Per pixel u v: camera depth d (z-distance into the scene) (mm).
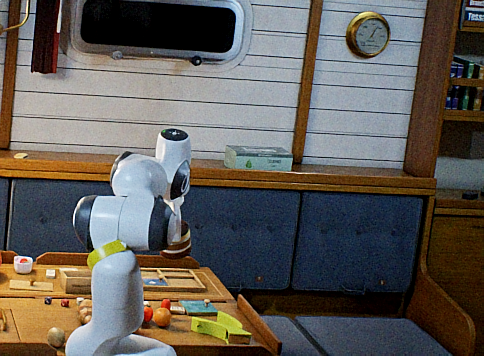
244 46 4421
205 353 3057
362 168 4587
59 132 4357
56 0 4138
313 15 4433
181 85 4411
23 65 4283
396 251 4388
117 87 4364
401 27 4535
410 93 4600
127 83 4369
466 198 4554
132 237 2494
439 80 4401
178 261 3773
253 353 3084
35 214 4088
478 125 4673
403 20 4530
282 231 4285
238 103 4470
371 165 4632
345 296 4460
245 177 4199
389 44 4540
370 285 4394
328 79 4521
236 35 4365
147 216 2491
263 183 4218
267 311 4410
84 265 3713
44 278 3557
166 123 4431
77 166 4069
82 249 4141
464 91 4481
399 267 4402
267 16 4420
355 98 4559
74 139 4374
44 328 3162
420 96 4544
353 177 4282
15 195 4058
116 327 2533
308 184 4253
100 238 2510
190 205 4188
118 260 2474
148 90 4390
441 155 4669
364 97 4566
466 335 4047
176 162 2894
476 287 4497
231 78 4445
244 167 4313
